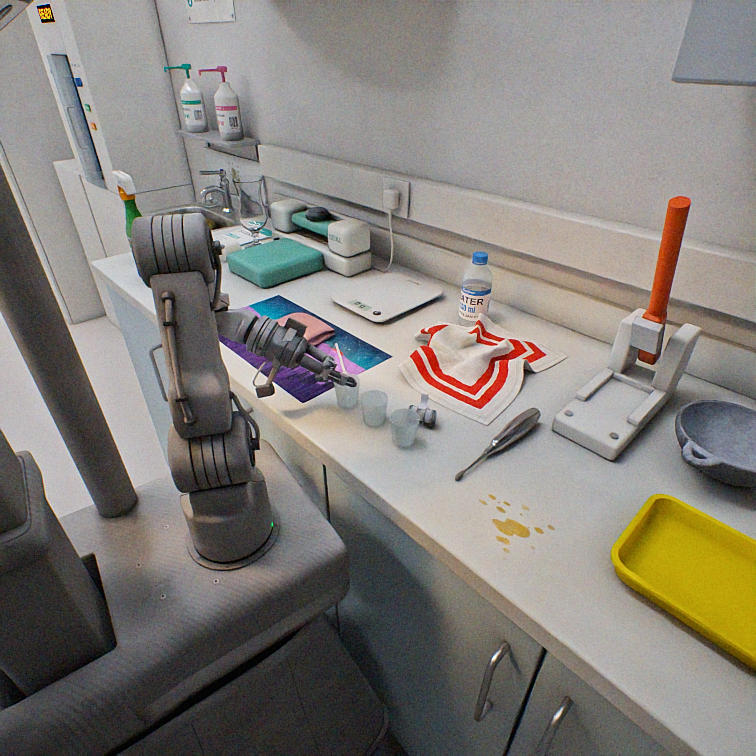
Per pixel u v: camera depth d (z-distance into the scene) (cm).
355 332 100.7
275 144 154.0
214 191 175.0
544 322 104.4
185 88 165.1
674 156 78.2
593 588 53.5
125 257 135.6
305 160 138.4
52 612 47.8
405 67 108.1
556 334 100.1
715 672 46.4
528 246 97.8
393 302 108.3
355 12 112.1
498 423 76.7
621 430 70.8
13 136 236.0
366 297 110.4
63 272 274.7
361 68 117.2
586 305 97.0
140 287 119.1
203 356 51.1
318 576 64.0
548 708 58.9
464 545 58.1
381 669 96.8
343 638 106.8
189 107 167.5
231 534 58.7
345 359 91.9
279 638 65.9
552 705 58.1
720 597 52.3
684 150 76.9
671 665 46.9
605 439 69.2
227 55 153.9
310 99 134.3
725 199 75.5
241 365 90.4
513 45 89.5
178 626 55.6
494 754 74.7
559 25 82.7
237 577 60.3
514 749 69.4
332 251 124.5
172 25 170.2
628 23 75.7
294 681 71.3
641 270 83.9
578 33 81.2
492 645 62.6
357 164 128.7
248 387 84.6
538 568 55.5
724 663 47.0
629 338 77.8
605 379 79.9
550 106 89.0
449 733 84.4
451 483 66.2
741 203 74.3
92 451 61.1
